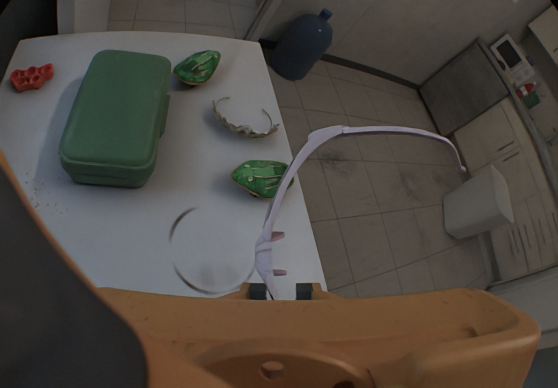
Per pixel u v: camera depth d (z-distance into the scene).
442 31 1.774
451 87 2.189
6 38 0.444
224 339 0.091
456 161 0.197
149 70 0.375
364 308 0.113
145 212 0.381
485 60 1.823
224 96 0.513
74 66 0.392
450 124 2.266
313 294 0.157
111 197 0.364
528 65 1.599
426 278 1.671
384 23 1.682
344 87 1.973
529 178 1.674
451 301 0.109
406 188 1.874
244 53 0.581
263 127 0.527
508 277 1.850
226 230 0.427
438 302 0.111
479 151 2.075
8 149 0.298
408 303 0.114
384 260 1.553
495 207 1.534
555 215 1.473
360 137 1.834
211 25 1.635
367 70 2.180
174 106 0.459
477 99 1.980
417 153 2.109
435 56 2.085
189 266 0.383
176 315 0.106
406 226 1.739
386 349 0.085
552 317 0.790
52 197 0.320
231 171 0.465
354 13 1.573
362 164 1.744
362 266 1.469
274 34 1.659
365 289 1.427
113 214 0.358
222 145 0.475
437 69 2.274
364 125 1.905
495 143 1.926
